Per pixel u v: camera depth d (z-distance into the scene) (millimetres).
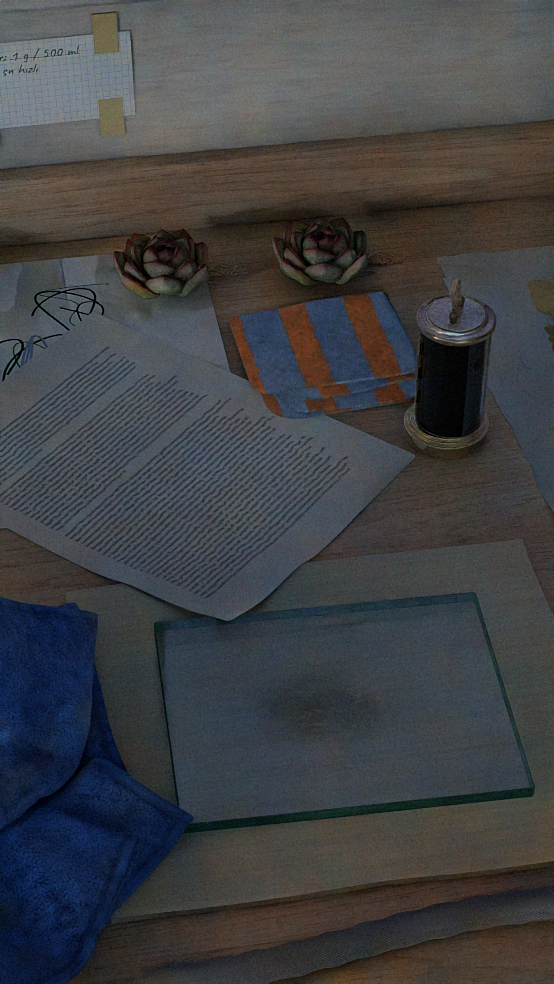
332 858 1121
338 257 1507
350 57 1532
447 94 1568
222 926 1092
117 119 1530
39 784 1109
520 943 1084
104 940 1085
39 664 1146
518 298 1520
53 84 1502
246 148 1563
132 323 1494
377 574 1290
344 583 1284
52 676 1148
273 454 1383
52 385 1438
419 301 1517
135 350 1468
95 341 1476
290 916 1097
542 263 1554
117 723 1194
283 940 1085
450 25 1529
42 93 1505
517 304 1515
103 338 1479
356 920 1095
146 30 1488
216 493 1352
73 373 1448
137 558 1305
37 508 1340
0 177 1531
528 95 1581
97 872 1093
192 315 1501
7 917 1085
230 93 1535
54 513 1337
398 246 1571
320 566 1295
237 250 1566
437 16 1522
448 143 1575
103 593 1276
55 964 1053
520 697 1212
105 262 1552
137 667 1228
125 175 1543
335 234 1521
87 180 1540
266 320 1484
